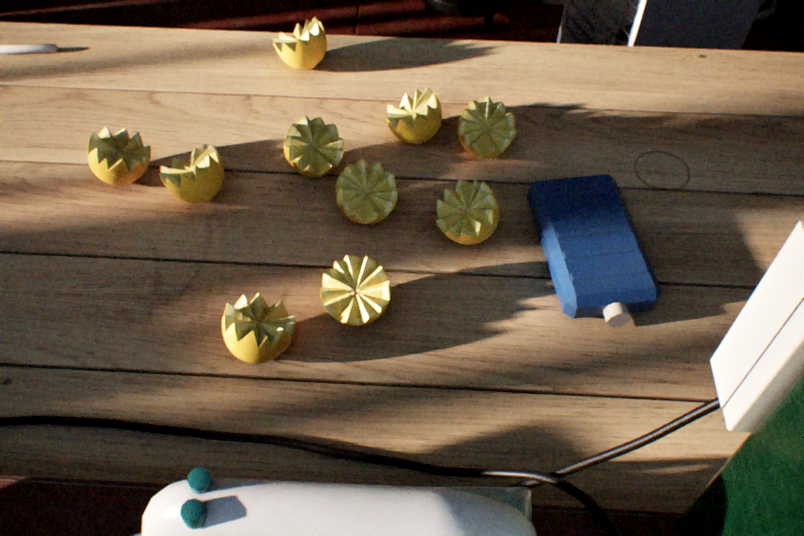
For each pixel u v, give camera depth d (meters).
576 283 0.677
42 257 0.732
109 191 0.786
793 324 0.330
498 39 2.234
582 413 0.634
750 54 0.932
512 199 0.782
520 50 0.934
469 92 0.885
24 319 0.688
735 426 0.389
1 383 0.648
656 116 0.862
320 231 0.754
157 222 0.760
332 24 2.274
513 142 0.834
